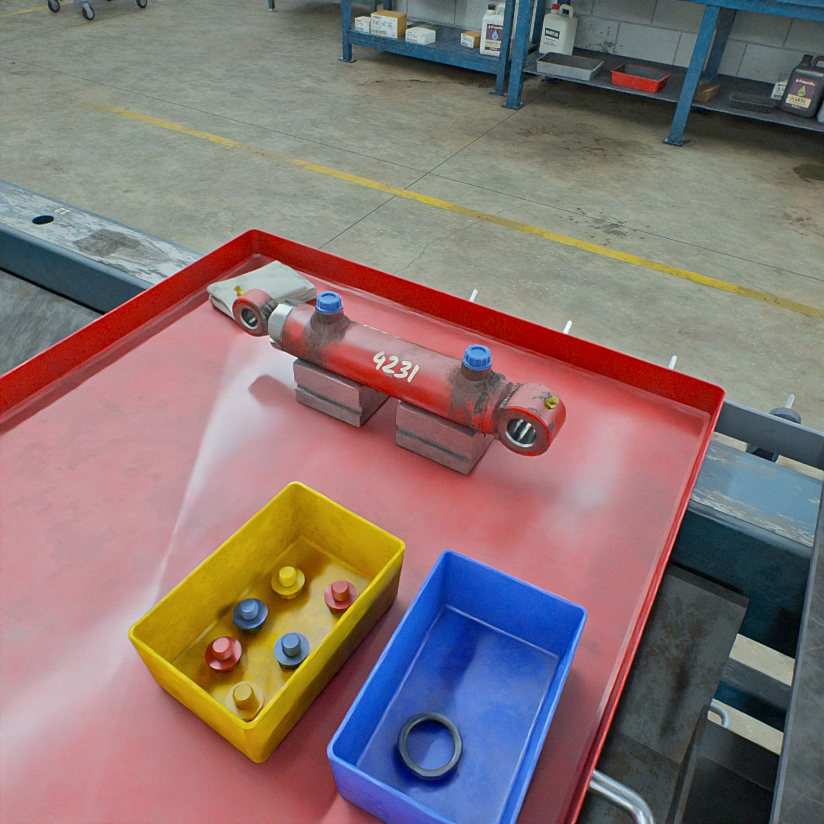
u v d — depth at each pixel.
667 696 0.579
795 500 0.581
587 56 4.399
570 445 0.617
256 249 0.834
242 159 3.503
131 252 0.839
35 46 4.821
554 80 4.699
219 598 0.461
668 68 4.271
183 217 3.005
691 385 0.643
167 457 0.585
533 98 4.429
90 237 0.865
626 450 0.615
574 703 0.439
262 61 4.783
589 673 0.455
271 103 4.149
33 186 3.171
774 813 0.390
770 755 0.827
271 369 0.680
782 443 0.714
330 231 2.966
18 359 0.869
